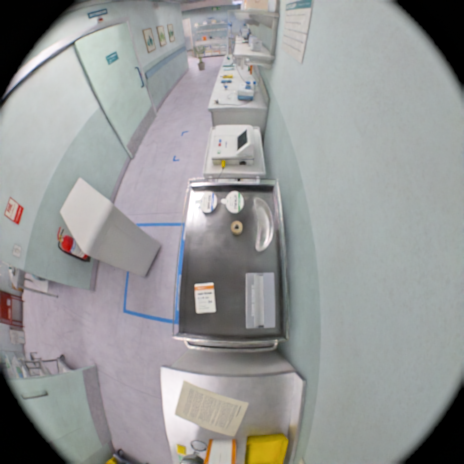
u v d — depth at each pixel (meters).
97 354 1.132
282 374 0.491
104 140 1.436
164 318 1.366
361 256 0.259
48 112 0.424
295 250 0.674
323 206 0.427
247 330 0.596
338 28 0.131
